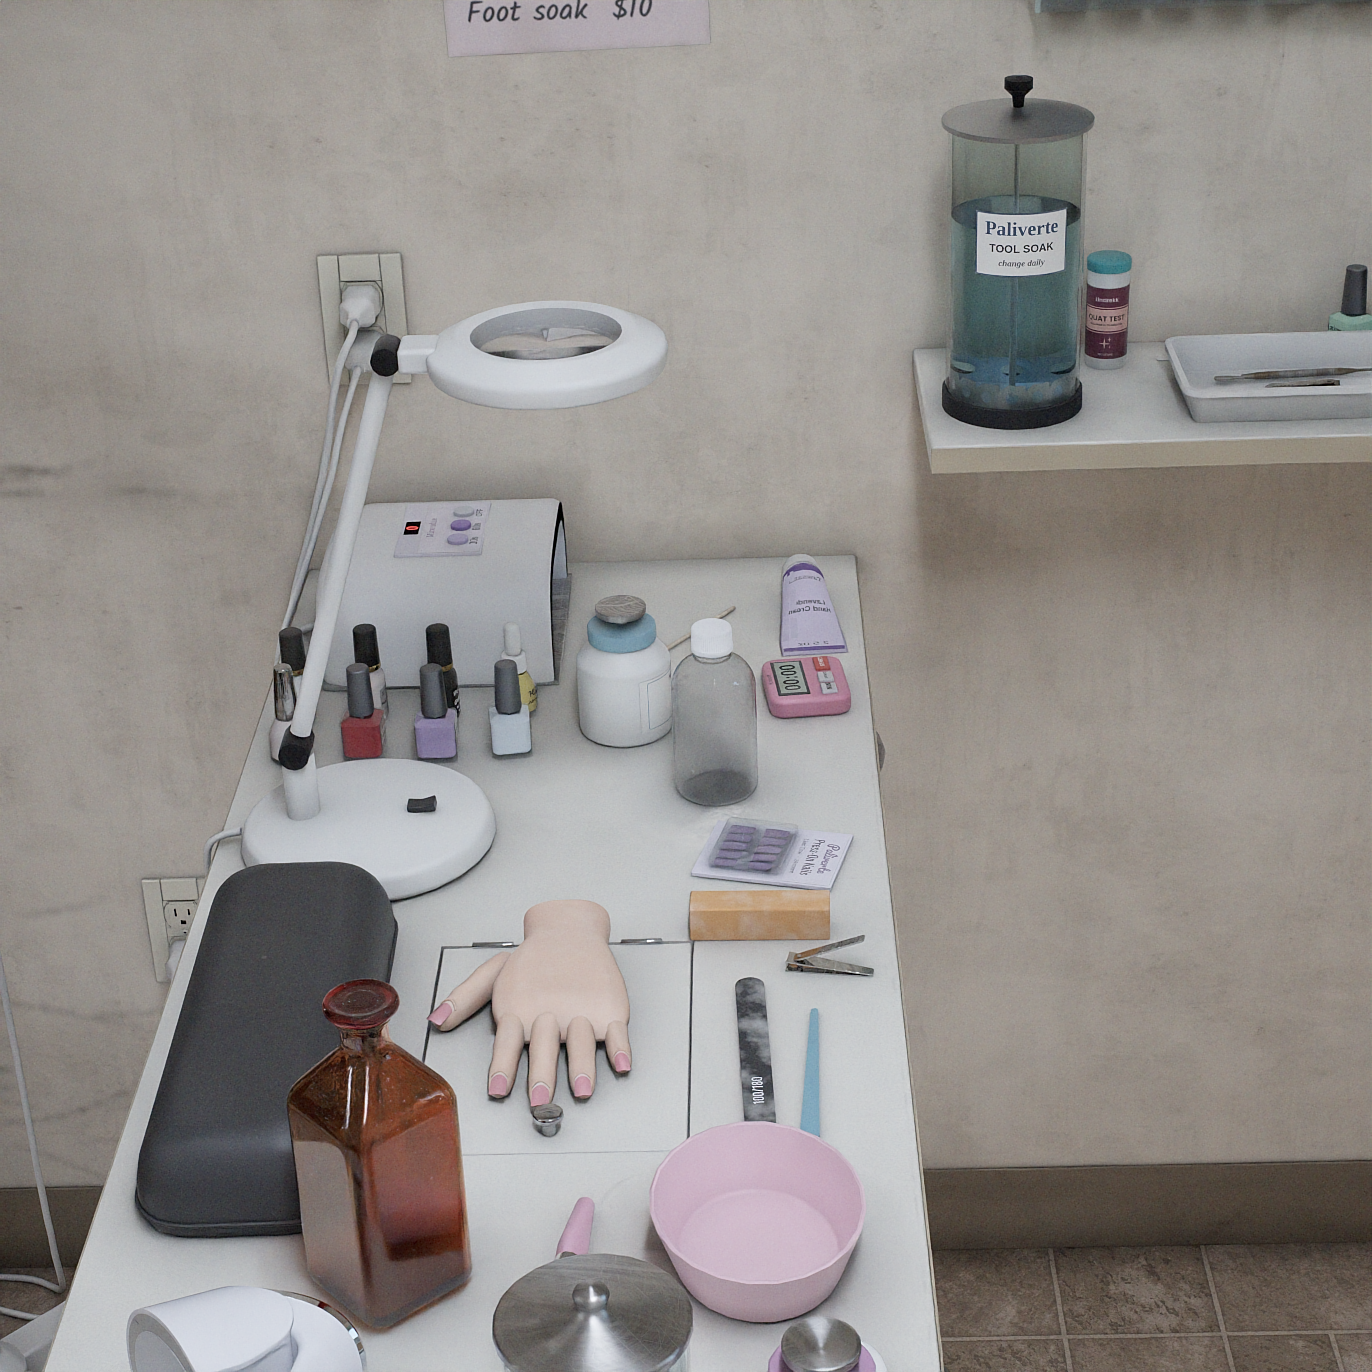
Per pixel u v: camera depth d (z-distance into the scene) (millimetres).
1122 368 2175
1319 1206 2641
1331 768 2417
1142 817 2444
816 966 1739
